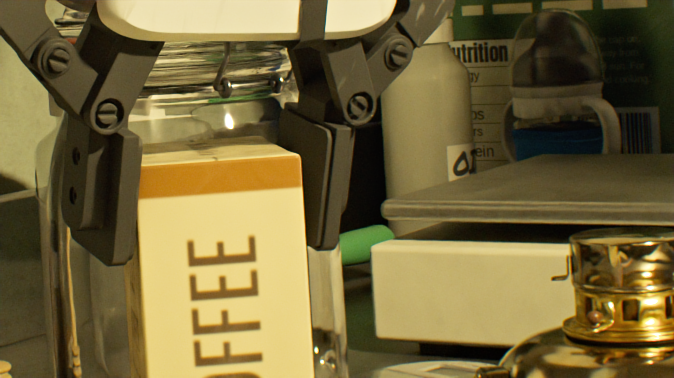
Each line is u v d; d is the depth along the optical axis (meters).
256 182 0.530
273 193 0.531
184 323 0.529
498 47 1.358
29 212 1.127
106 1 0.503
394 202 1.005
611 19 1.308
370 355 1.010
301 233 0.532
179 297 0.529
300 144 0.564
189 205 0.528
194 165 0.529
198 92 0.645
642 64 1.298
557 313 0.945
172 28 0.511
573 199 0.957
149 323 0.529
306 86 0.568
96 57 0.535
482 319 0.970
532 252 0.952
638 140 1.303
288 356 0.532
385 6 0.541
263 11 0.521
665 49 1.288
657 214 0.920
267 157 0.531
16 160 1.166
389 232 1.245
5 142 1.158
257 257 0.530
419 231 1.045
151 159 0.542
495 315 0.965
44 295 1.136
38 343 1.107
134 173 0.521
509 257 0.958
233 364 0.530
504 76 1.357
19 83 1.170
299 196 0.532
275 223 0.531
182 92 0.644
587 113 1.239
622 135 1.310
